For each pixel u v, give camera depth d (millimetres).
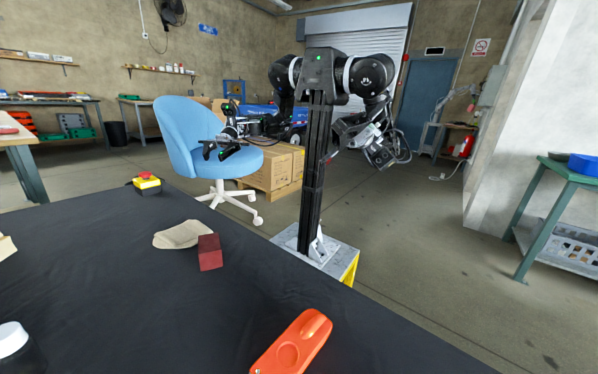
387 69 560
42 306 406
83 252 539
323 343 359
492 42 4252
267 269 532
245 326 399
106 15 3775
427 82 5056
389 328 417
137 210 733
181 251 568
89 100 3307
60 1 3339
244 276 507
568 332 1215
